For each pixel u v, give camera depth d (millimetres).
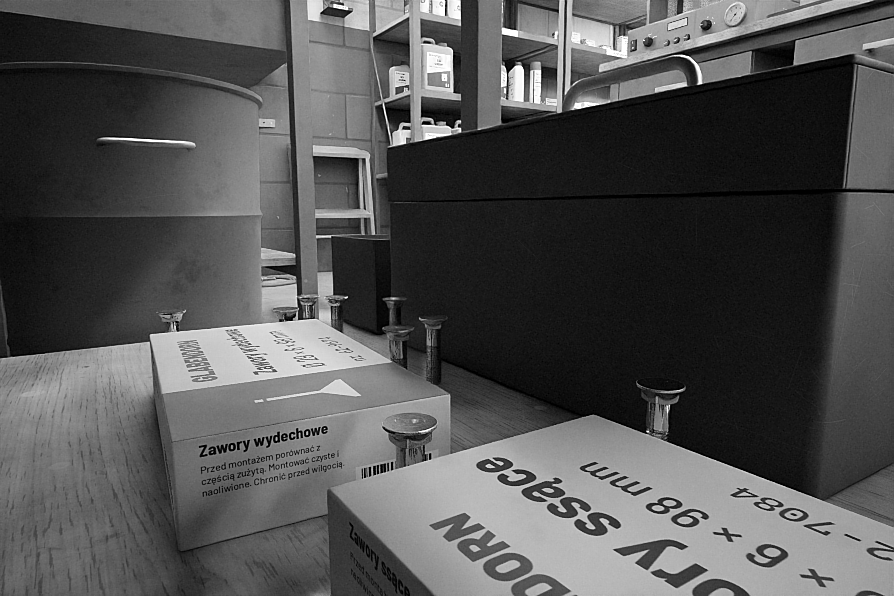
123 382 449
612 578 137
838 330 247
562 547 149
